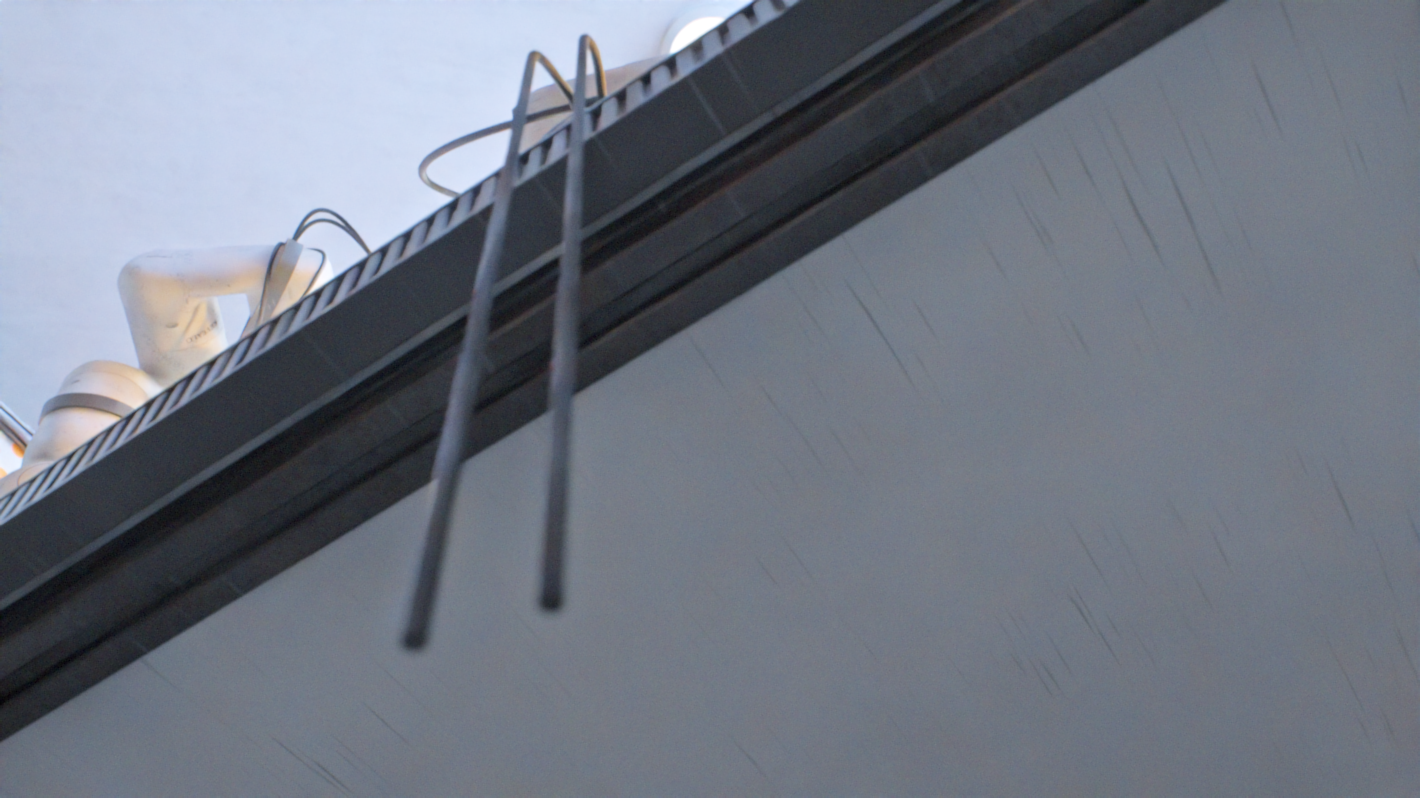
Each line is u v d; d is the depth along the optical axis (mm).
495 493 587
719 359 561
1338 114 526
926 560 629
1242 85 516
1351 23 506
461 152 2179
